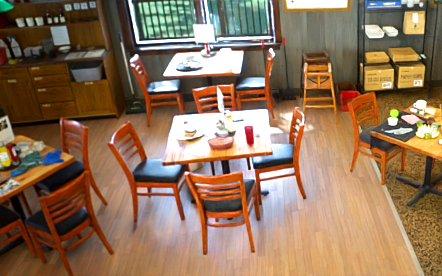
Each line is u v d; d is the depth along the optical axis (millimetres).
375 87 6678
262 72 6653
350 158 5326
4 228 3425
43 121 5894
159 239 4019
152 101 6143
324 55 6578
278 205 4492
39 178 3487
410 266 3796
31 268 3612
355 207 4489
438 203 4581
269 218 4311
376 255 3900
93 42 5923
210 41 6044
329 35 6592
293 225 4227
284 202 4537
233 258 3835
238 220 4277
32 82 5542
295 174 4444
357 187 4797
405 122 4476
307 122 6140
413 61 6566
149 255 3838
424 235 4143
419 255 3913
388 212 4430
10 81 5467
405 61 6871
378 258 3869
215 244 3982
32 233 3496
